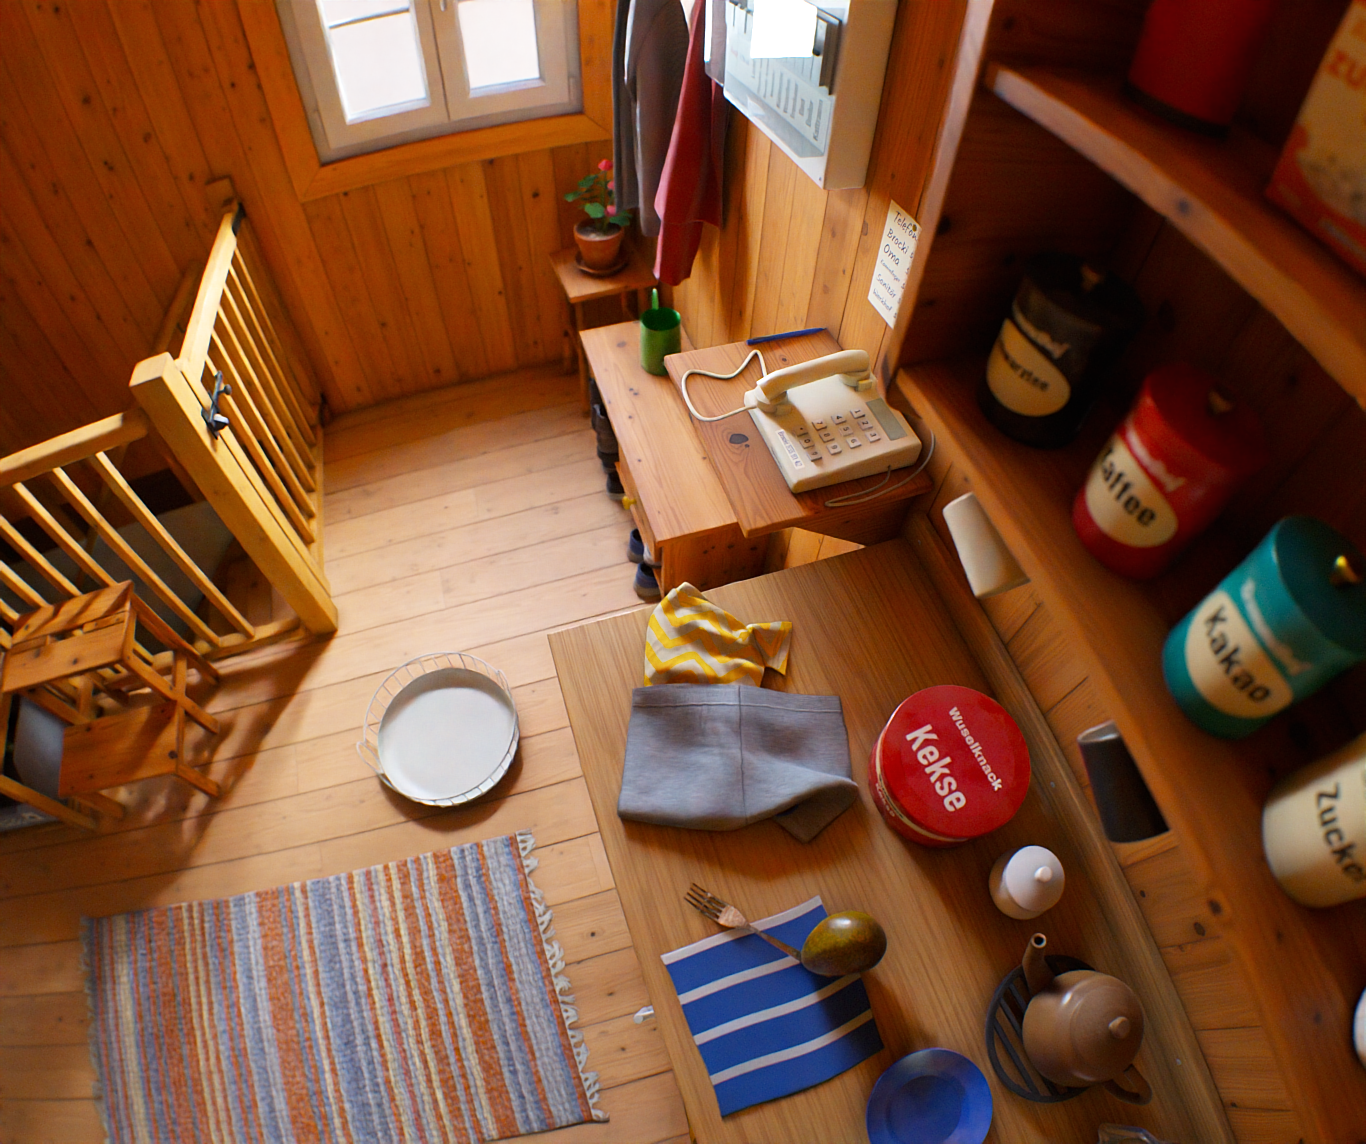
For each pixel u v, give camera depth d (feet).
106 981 4.402
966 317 1.899
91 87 4.131
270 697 6.037
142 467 7.537
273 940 4.806
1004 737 2.636
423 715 5.987
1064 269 1.580
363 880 5.151
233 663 6.217
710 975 2.377
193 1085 4.043
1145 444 1.352
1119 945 2.344
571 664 3.096
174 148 4.924
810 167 3.015
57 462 3.693
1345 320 0.742
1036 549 1.626
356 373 7.738
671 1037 2.248
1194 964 1.982
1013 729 2.658
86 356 6.093
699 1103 2.111
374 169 5.848
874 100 2.644
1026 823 2.684
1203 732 1.346
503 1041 4.516
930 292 1.779
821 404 3.286
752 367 3.622
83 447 3.706
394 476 7.555
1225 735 1.313
